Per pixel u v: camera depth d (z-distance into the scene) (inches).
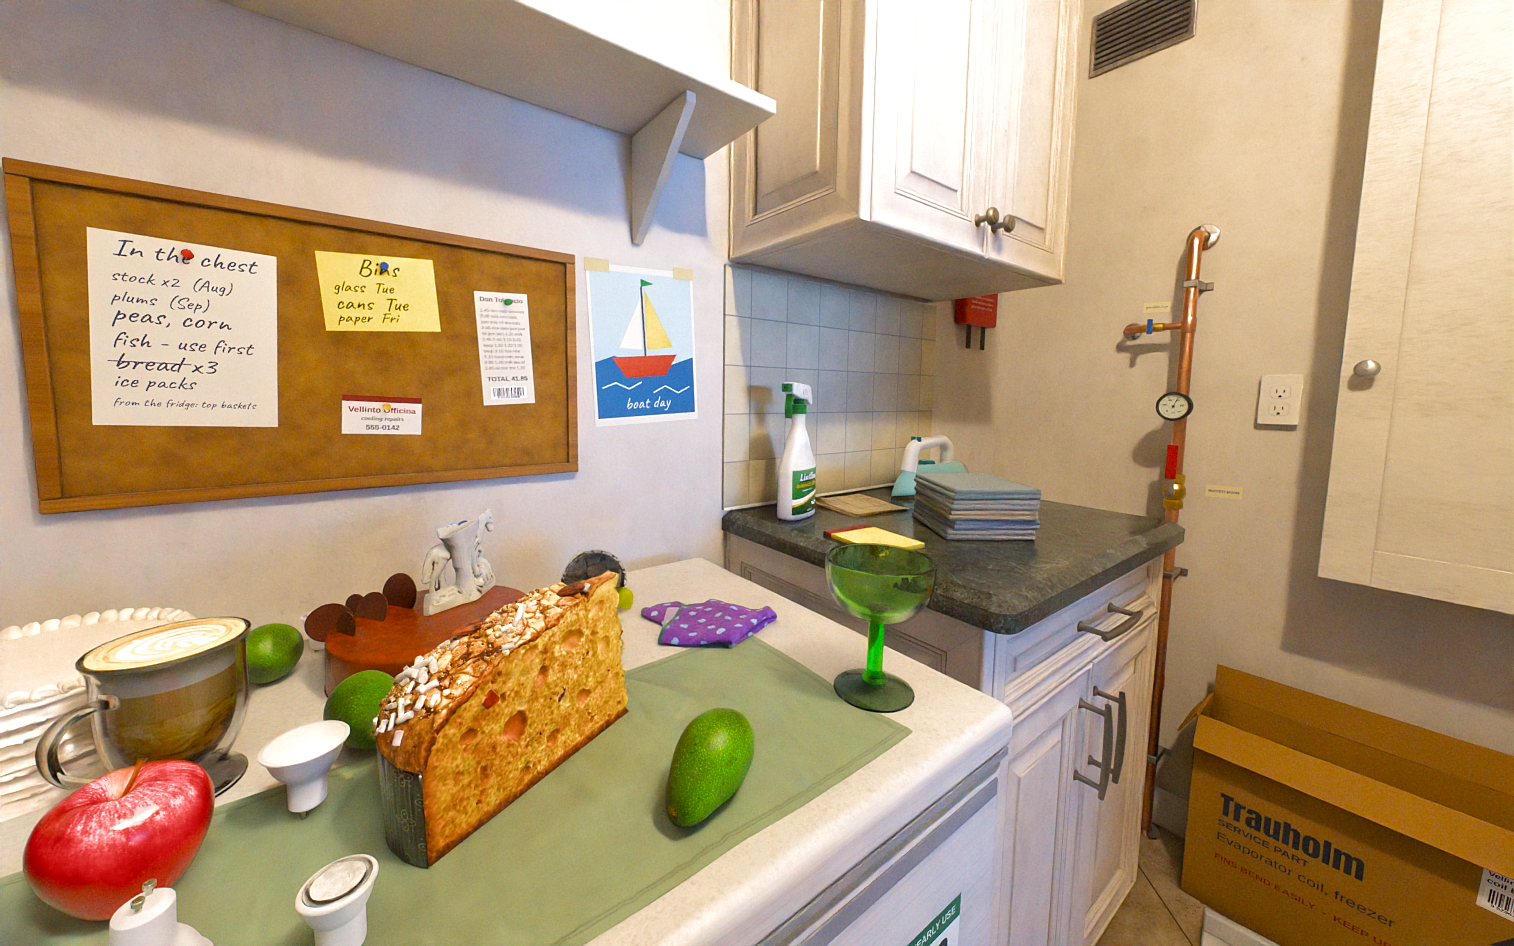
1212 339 52.04
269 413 26.00
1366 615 44.88
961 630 27.47
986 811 20.38
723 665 23.60
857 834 15.26
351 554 28.77
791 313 46.17
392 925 11.99
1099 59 58.27
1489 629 40.03
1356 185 44.28
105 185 22.17
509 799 15.50
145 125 23.09
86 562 23.06
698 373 41.29
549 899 12.66
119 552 23.62
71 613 22.91
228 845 14.01
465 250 30.61
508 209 32.14
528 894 12.77
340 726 15.60
